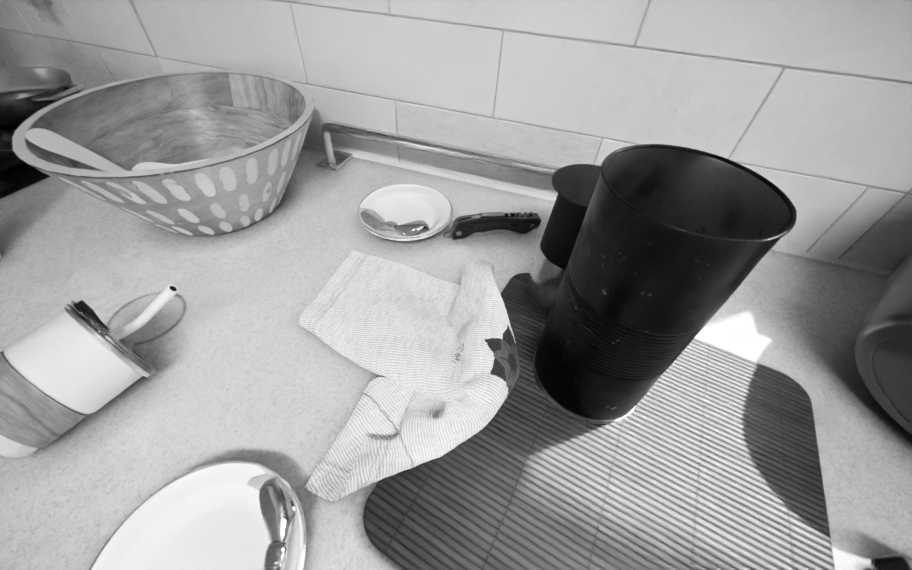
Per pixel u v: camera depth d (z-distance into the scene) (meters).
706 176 0.243
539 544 0.255
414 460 0.280
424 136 0.567
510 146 0.532
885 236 0.451
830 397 0.349
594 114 0.468
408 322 0.357
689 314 0.213
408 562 0.245
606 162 0.225
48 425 0.265
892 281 0.323
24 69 0.633
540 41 0.435
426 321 0.367
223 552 0.244
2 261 0.426
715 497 0.281
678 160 0.246
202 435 0.300
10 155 0.573
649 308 0.215
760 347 0.386
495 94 0.493
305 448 0.297
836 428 0.328
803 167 0.432
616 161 0.239
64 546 0.246
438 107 0.531
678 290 0.200
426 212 0.521
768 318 0.415
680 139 0.454
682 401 0.336
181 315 0.383
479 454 0.296
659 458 0.299
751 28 0.369
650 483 0.286
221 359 0.350
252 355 0.354
